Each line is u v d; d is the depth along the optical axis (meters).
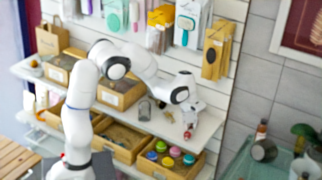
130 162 2.300
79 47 2.505
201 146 1.977
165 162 2.223
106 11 2.063
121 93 2.240
